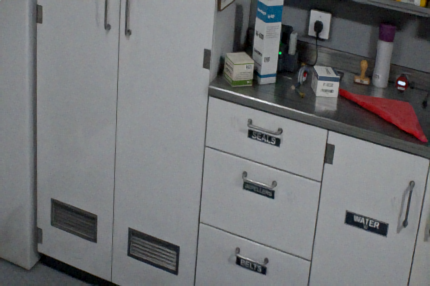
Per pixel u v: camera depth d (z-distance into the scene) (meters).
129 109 2.664
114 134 2.720
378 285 2.407
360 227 2.383
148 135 2.657
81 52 2.691
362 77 2.644
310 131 2.374
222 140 2.521
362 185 2.344
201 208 2.626
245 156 2.498
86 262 2.936
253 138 2.468
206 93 2.513
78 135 2.793
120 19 2.586
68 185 2.875
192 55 2.499
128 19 2.571
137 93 2.632
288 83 2.575
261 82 2.532
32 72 2.831
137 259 2.819
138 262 2.823
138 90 2.627
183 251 2.719
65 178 2.873
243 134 2.481
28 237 3.014
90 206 2.854
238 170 2.523
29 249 3.034
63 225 2.944
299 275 2.524
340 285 2.467
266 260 2.556
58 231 2.958
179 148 2.614
